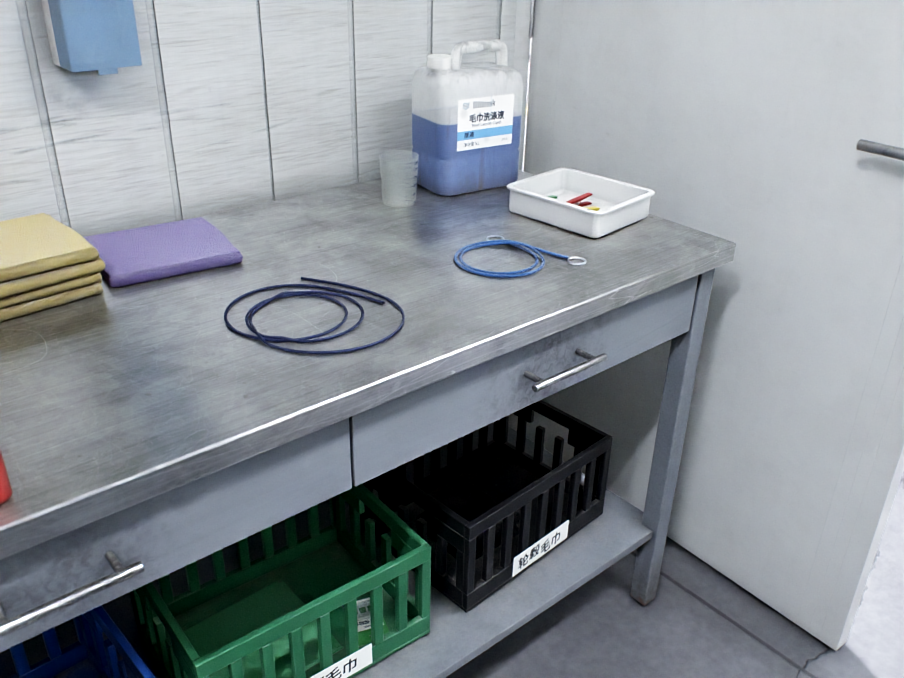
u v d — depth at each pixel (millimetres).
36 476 824
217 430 900
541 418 2236
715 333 1705
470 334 1110
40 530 783
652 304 1373
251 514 977
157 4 1339
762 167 1519
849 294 1455
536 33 1868
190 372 1007
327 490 1044
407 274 1280
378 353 1059
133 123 1384
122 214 1429
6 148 1275
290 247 1368
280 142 1573
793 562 1708
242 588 1522
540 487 1517
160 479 849
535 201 1487
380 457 1085
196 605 1479
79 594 815
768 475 1698
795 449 1629
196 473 875
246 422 915
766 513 1728
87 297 1182
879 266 1399
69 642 1423
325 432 1005
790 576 1724
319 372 1014
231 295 1201
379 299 1199
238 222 1466
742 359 1670
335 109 1623
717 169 1595
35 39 1246
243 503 963
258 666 1362
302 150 1610
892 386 1439
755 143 1517
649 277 1295
